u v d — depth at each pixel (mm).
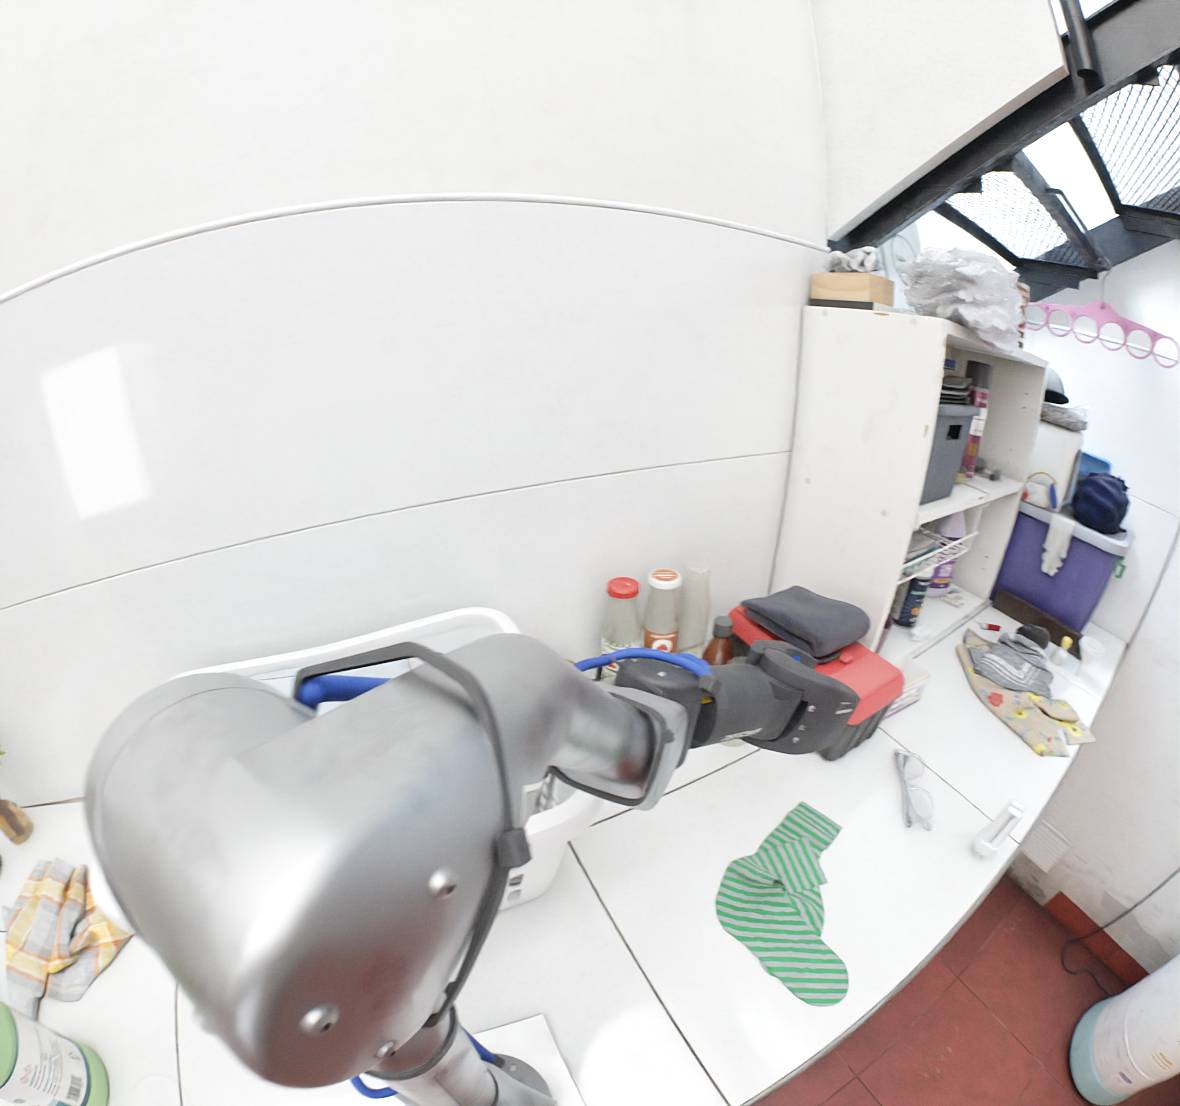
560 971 401
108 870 56
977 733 621
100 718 490
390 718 83
